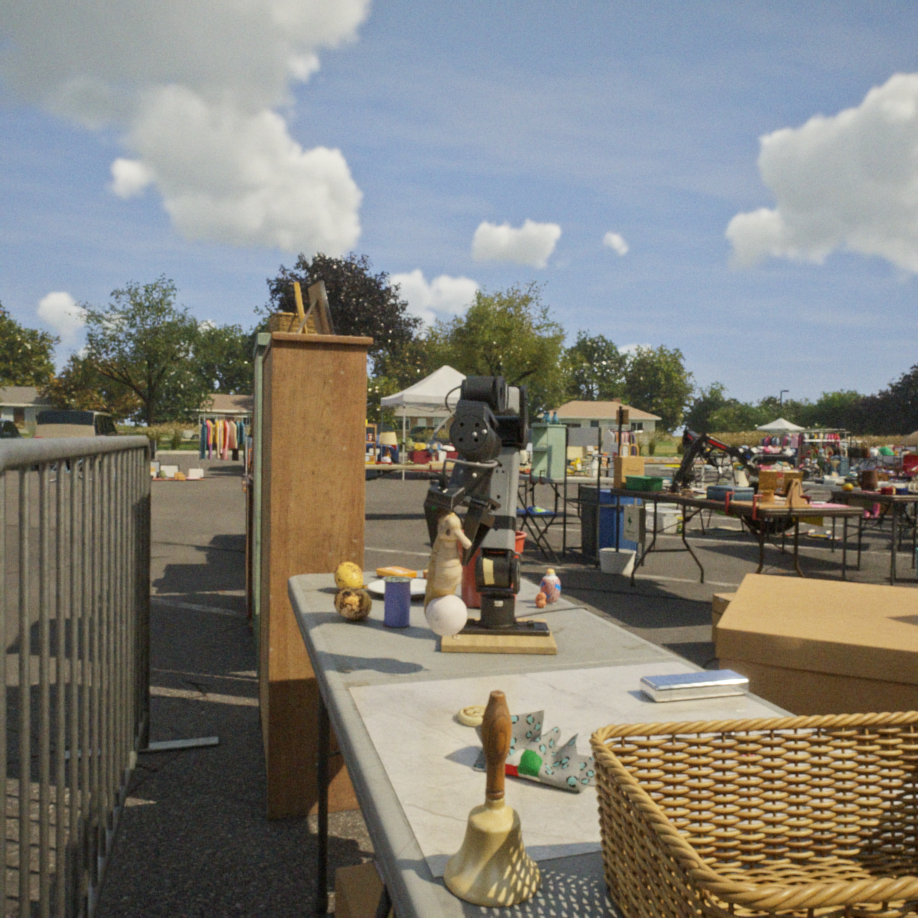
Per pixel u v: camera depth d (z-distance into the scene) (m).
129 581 2.152
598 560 6.586
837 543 8.518
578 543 8.122
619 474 5.920
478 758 0.869
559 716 1.010
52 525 8.828
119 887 1.838
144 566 2.595
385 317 44.300
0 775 0.901
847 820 0.664
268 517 2.362
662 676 1.109
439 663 1.240
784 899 0.405
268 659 2.281
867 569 6.767
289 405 2.146
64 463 1.235
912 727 0.684
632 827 0.547
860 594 2.960
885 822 0.674
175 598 5.058
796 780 0.660
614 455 6.560
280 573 2.155
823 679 2.243
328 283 44.801
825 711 2.240
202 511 10.725
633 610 4.953
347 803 2.235
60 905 1.253
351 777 0.899
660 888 0.498
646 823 0.510
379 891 1.594
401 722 0.978
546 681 1.155
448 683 1.137
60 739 1.244
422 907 0.596
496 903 0.597
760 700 1.090
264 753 2.626
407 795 0.779
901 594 2.955
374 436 10.304
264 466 2.695
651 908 0.517
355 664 1.226
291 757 2.182
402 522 9.809
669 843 0.464
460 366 43.280
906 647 2.165
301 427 2.158
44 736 1.129
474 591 1.637
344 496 2.200
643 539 6.162
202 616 4.574
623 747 0.640
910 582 6.160
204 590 5.332
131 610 2.267
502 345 44.042
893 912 0.419
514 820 0.626
